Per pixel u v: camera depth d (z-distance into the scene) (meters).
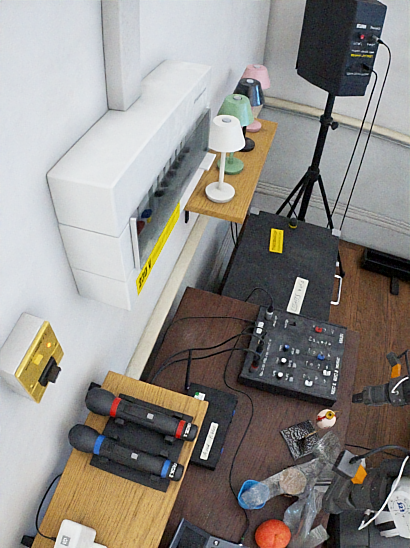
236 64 1.315
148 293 1.073
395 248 2.492
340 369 1.116
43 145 0.447
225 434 0.999
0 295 0.446
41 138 0.438
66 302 0.628
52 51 0.391
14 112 0.372
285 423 1.064
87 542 0.545
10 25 0.306
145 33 0.594
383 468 0.648
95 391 0.727
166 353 1.182
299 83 1.913
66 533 0.497
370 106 1.876
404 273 2.327
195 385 1.080
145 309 1.084
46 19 0.353
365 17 1.179
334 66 1.371
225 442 1.026
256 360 1.059
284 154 2.281
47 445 0.661
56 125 0.459
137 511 0.641
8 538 0.543
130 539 0.607
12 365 0.456
